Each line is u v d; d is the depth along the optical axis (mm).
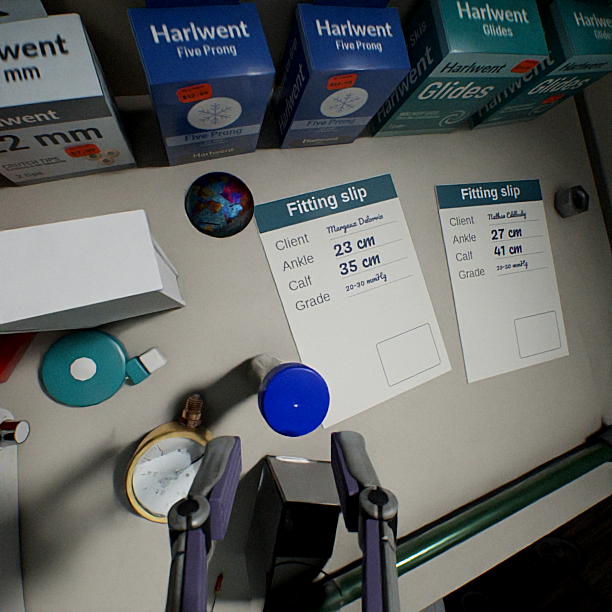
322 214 301
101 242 118
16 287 110
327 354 297
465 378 337
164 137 226
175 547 91
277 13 225
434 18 222
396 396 315
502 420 347
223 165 281
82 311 135
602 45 258
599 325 392
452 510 326
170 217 268
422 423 321
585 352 384
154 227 264
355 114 262
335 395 297
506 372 350
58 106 176
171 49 178
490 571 1397
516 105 318
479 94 278
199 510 99
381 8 215
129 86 257
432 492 321
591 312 389
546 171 380
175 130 222
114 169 256
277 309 288
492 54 227
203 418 268
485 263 348
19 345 225
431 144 339
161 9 177
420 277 326
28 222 241
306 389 173
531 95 304
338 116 260
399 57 217
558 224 381
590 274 392
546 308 368
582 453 351
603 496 382
